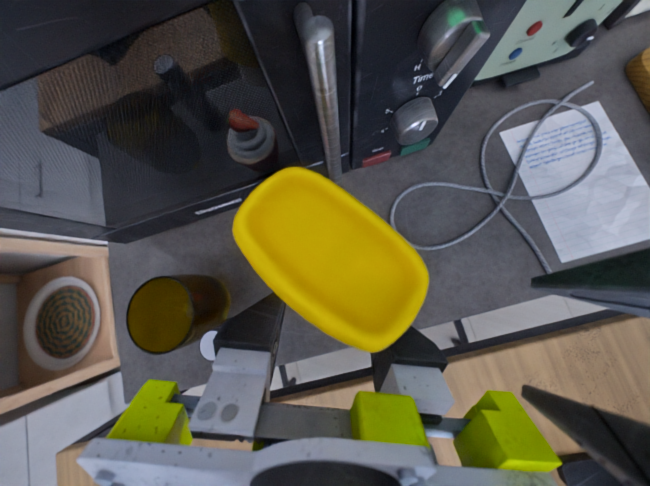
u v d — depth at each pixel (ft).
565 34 0.769
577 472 0.679
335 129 0.414
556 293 0.278
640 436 0.172
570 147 0.884
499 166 0.909
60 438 2.895
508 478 0.244
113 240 0.942
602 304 0.256
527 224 0.863
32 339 3.856
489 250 0.867
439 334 3.526
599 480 0.669
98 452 0.224
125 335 1.007
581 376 0.739
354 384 0.831
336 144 0.462
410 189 0.928
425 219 0.915
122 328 1.014
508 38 0.737
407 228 0.919
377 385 0.369
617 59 0.913
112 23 0.291
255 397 0.275
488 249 0.868
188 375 0.943
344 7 0.348
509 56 0.801
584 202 0.848
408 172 0.954
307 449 0.214
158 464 0.222
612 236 0.819
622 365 0.729
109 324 3.743
